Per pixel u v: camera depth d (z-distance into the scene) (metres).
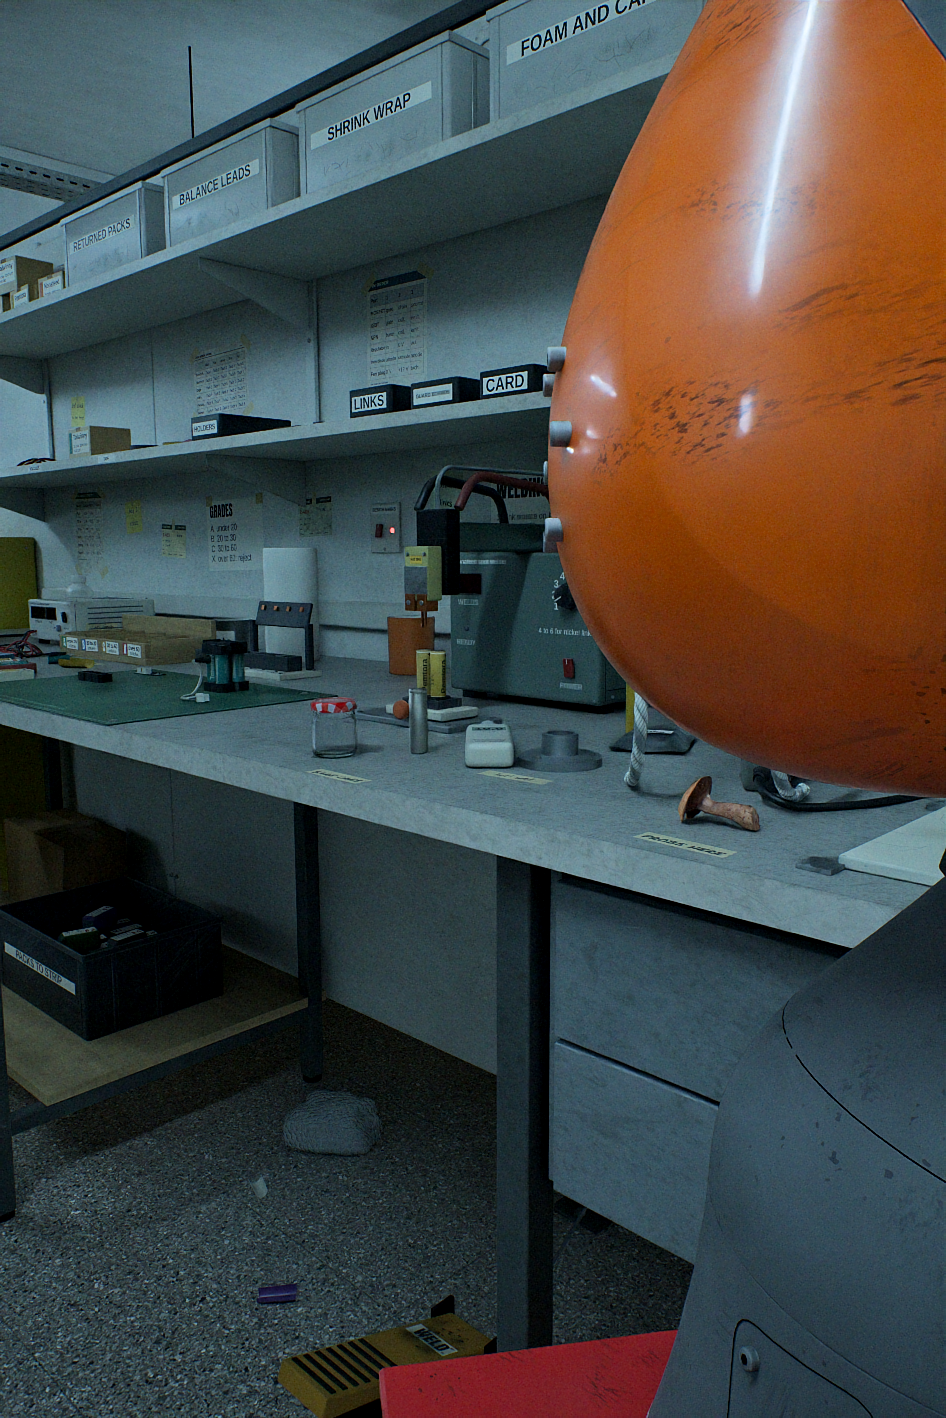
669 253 0.217
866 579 0.195
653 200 0.226
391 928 2.081
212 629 1.994
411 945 2.044
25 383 2.821
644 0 1.184
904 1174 0.236
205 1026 2.054
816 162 0.202
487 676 1.416
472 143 1.365
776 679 0.214
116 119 4.951
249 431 1.942
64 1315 1.541
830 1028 0.279
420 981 2.036
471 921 1.920
